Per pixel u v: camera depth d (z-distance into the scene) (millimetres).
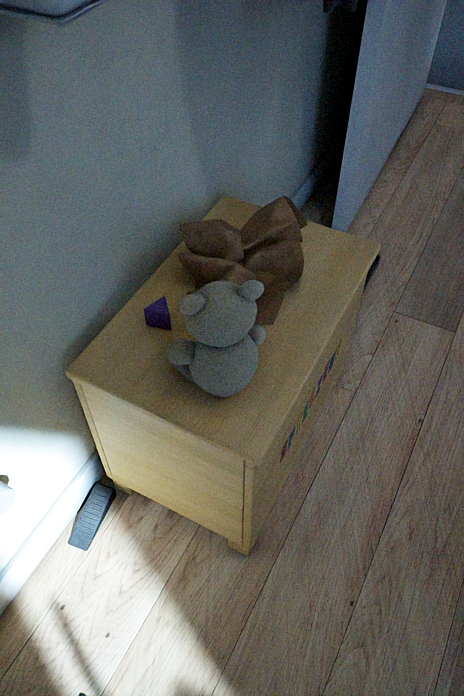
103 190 867
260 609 1025
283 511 1145
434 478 1190
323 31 1454
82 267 889
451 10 2838
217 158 1173
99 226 891
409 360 1395
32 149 708
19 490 955
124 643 991
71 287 882
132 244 997
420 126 2114
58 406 970
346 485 1181
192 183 1115
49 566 1077
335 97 1742
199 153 1097
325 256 1041
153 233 1049
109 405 897
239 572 1068
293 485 1182
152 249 1067
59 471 1052
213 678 955
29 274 785
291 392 844
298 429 1043
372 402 1316
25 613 1023
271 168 1470
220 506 964
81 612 1024
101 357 889
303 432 1114
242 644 989
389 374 1368
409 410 1301
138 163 925
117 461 1053
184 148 1039
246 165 1319
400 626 1006
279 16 1196
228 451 792
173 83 933
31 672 962
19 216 729
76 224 838
